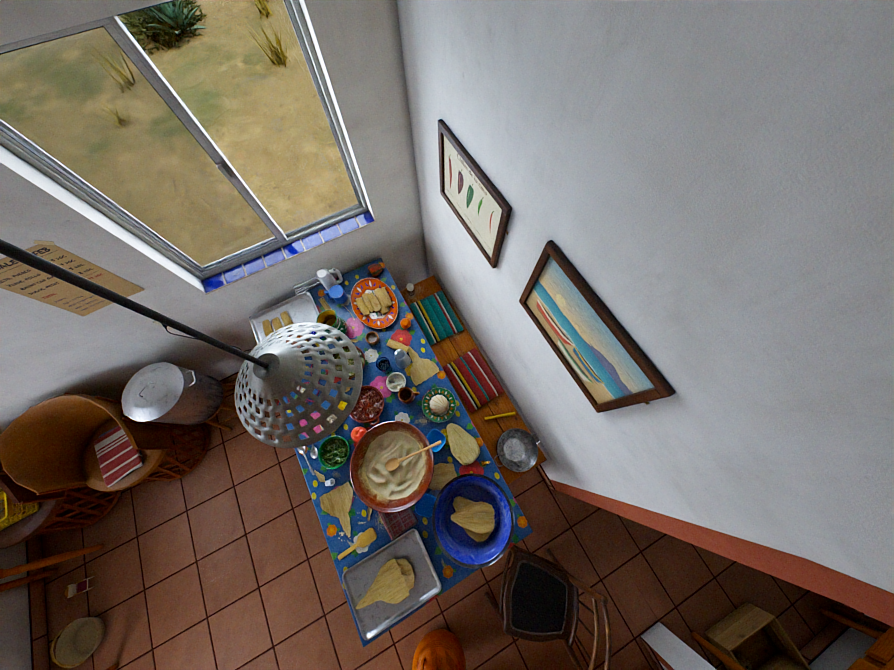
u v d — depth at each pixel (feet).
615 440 3.603
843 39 1.016
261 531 7.167
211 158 4.121
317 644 6.436
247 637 6.482
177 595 6.744
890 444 1.386
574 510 7.289
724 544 2.714
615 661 6.320
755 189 1.398
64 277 1.075
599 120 1.926
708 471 2.482
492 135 3.007
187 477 7.582
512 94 2.504
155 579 6.848
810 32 1.068
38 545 7.021
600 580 6.811
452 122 3.593
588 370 3.363
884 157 1.050
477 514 4.920
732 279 1.659
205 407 6.341
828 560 1.909
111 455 6.351
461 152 3.589
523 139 2.634
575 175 2.303
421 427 5.598
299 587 6.785
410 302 7.630
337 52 3.585
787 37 1.118
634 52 1.580
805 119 1.169
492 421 6.608
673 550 6.997
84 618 6.449
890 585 1.656
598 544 7.045
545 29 1.970
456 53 2.919
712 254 1.692
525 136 2.595
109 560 6.978
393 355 6.086
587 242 2.515
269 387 2.289
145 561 6.969
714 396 2.103
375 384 5.882
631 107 1.718
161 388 5.641
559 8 1.825
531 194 2.885
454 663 5.595
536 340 4.298
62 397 5.579
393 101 4.361
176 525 7.218
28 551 6.830
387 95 4.254
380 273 6.756
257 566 6.926
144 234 4.498
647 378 2.576
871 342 1.289
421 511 5.087
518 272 3.842
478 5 2.389
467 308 6.796
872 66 0.991
